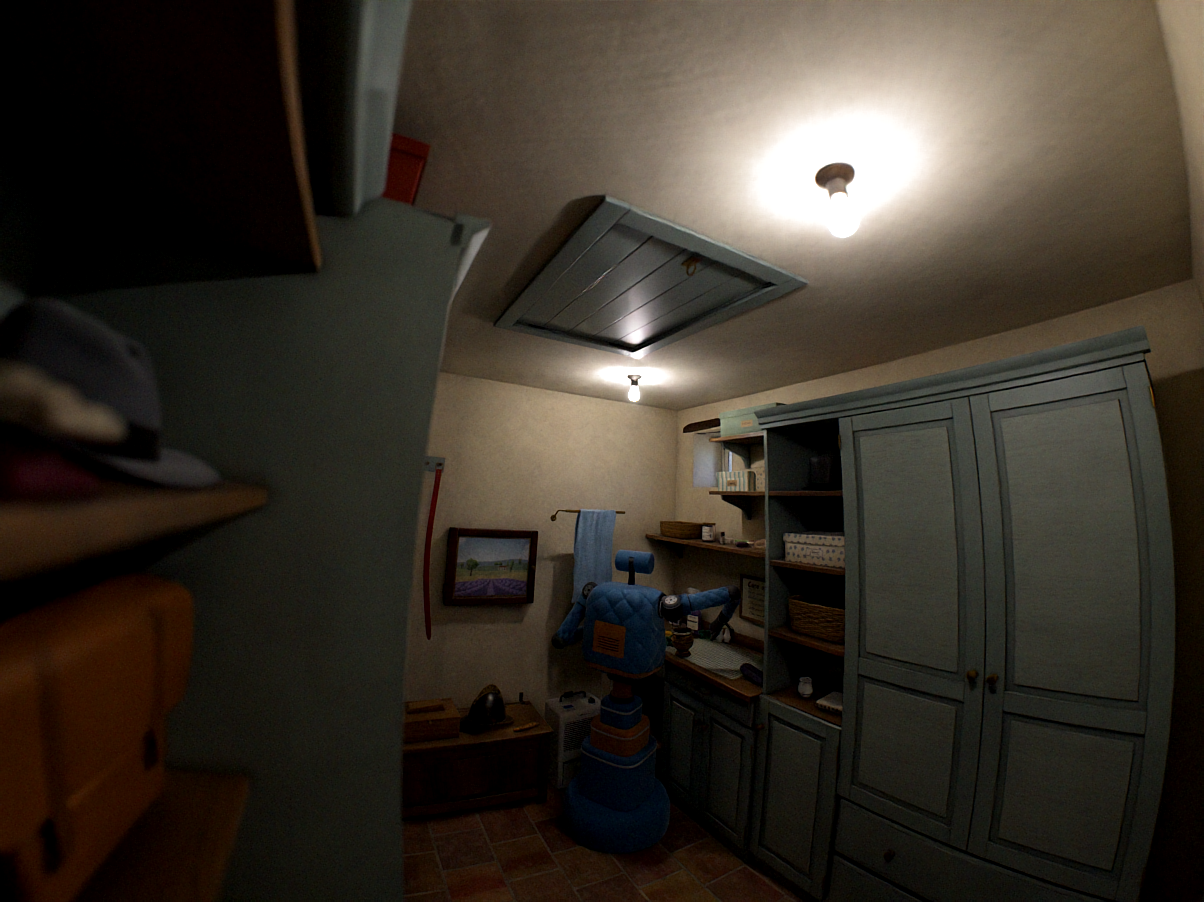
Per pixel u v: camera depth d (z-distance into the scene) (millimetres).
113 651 239
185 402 460
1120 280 1098
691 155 864
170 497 227
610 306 1628
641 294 1516
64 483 138
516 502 2743
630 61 661
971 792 961
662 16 581
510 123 800
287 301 549
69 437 243
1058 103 594
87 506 137
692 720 2064
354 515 536
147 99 263
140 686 264
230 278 515
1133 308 1173
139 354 333
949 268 1186
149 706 272
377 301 612
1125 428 903
